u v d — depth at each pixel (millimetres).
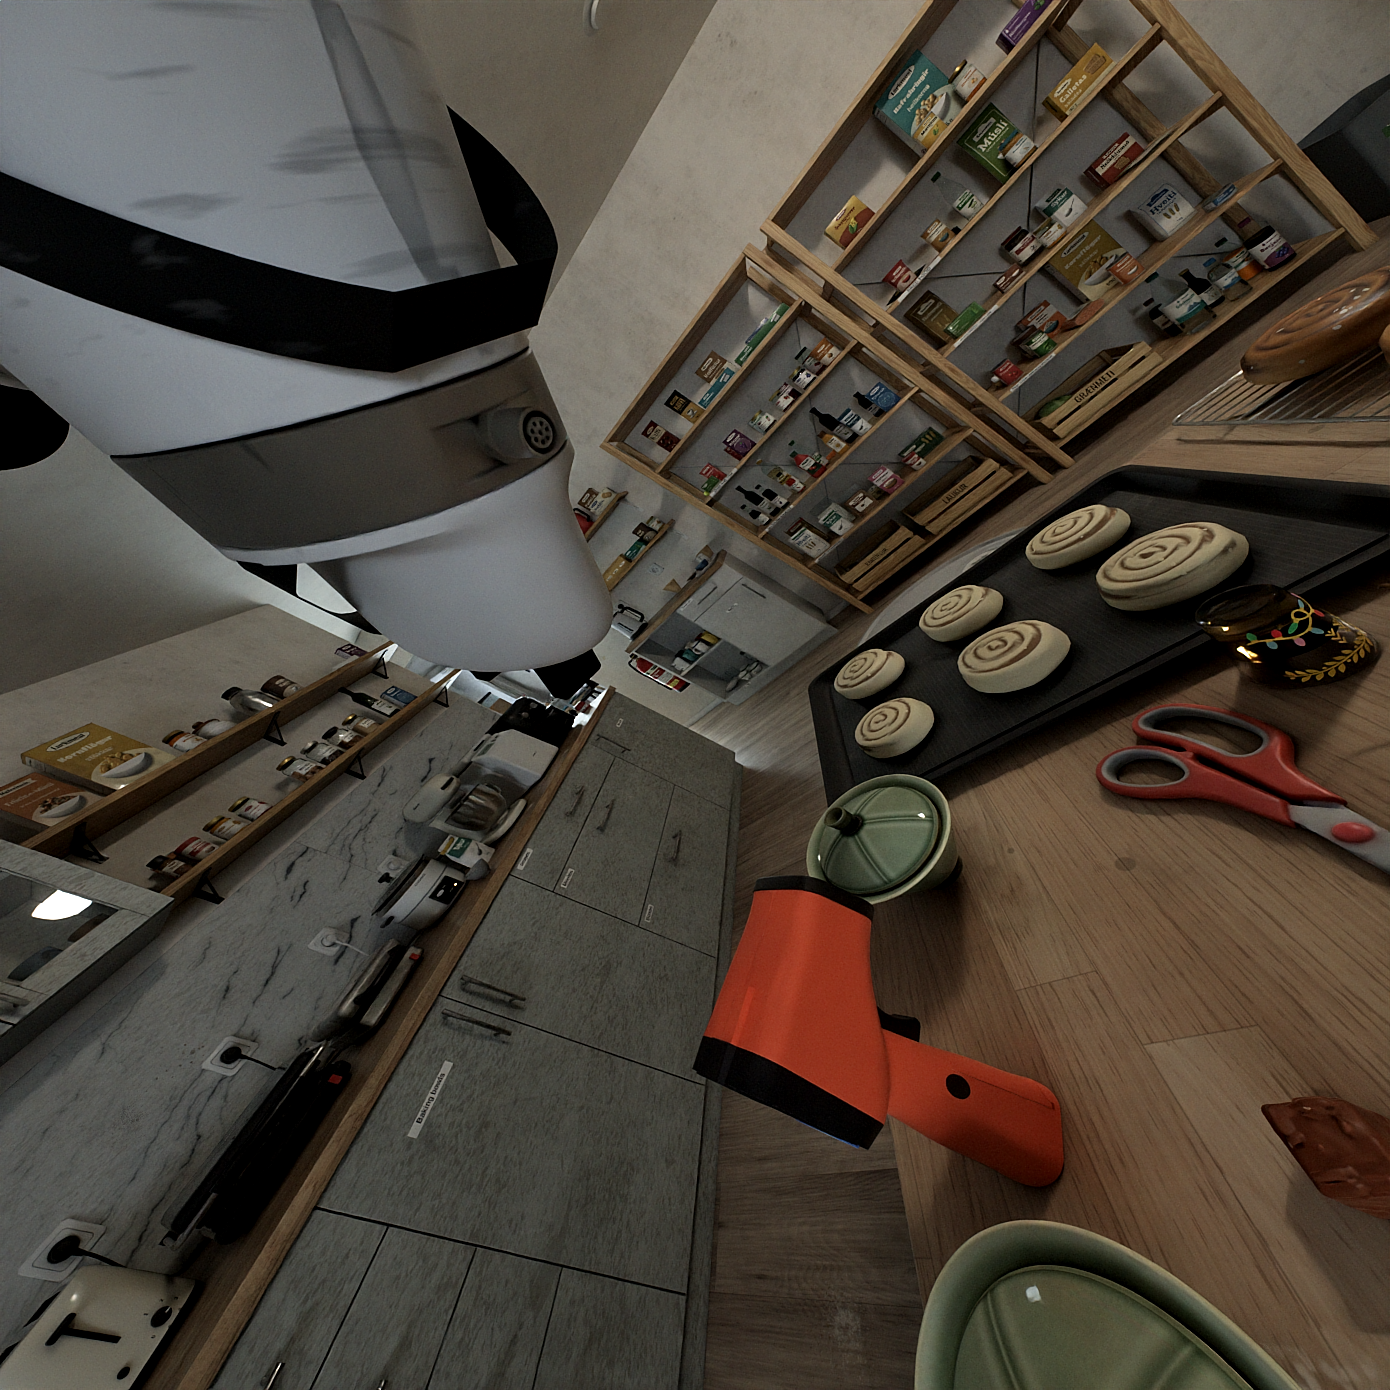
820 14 1977
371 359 70
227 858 1585
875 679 557
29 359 69
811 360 2456
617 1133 1203
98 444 82
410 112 68
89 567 1620
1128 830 285
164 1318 842
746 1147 1287
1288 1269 160
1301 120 1992
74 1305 820
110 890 1245
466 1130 1069
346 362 69
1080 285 2243
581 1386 893
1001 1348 147
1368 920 198
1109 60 1752
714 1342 1045
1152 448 520
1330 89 1940
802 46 2029
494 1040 1217
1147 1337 134
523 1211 1021
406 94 67
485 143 88
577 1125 1175
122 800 1504
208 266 56
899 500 2994
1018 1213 213
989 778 383
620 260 2491
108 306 60
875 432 2801
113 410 73
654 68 1988
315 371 72
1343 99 1950
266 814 1652
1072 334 2186
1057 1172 211
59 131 51
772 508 2873
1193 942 231
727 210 2339
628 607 3436
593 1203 1085
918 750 458
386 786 2183
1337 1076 178
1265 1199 172
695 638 3581
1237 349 2103
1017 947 286
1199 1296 134
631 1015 1431
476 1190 1010
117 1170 1130
